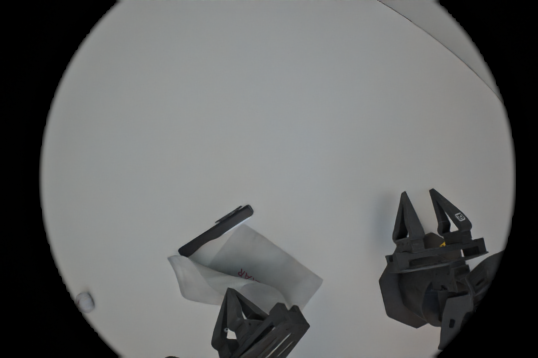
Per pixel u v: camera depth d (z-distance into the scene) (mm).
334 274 413
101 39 432
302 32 431
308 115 424
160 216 417
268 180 419
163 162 421
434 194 305
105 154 421
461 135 423
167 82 427
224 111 424
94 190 418
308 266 413
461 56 422
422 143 422
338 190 419
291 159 421
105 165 420
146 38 431
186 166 420
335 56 429
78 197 418
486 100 427
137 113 424
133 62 429
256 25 431
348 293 411
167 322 408
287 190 419
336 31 431
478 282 176
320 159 421
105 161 421
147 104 425
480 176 420
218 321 238
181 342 407
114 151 421
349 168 420
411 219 271
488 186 419
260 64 428
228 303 248
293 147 422
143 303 410
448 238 285
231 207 418
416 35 432
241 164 421
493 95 427
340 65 428
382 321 409
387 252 414
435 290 248
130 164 420
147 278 412
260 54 429
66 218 416
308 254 414
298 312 203
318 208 418
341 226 416
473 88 428
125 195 418
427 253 254
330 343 407
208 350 406
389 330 408
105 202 418
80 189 418
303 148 422
